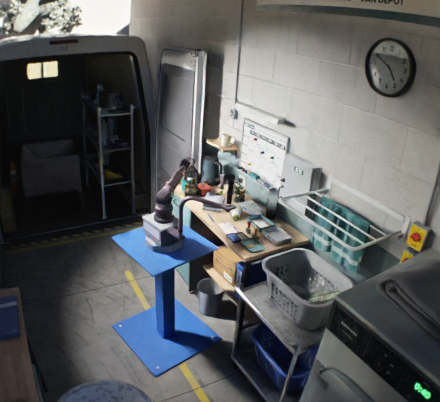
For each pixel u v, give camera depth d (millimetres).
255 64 2668
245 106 2694
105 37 3584
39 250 3598
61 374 2278
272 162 2675
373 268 2006
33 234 3851
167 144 3715
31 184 3972
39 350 2440
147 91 3929
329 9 1931
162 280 2454
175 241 2335
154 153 4183
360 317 1159
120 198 4807
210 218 2643
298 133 2401
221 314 3008
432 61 1470
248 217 2622
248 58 2729
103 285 3219
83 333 2667
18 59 3197
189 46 3528
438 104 1495
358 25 1801
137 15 4714
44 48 3317
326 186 2256
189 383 2348
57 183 4116
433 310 1049
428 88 1524
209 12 3096
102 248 3746
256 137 2795
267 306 2091
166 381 2347
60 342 2547
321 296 2052
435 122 1529
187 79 3138
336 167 2156
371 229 1986
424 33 1467
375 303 1216
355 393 1161
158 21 4111
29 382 1293
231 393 2291
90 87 6756
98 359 2455
